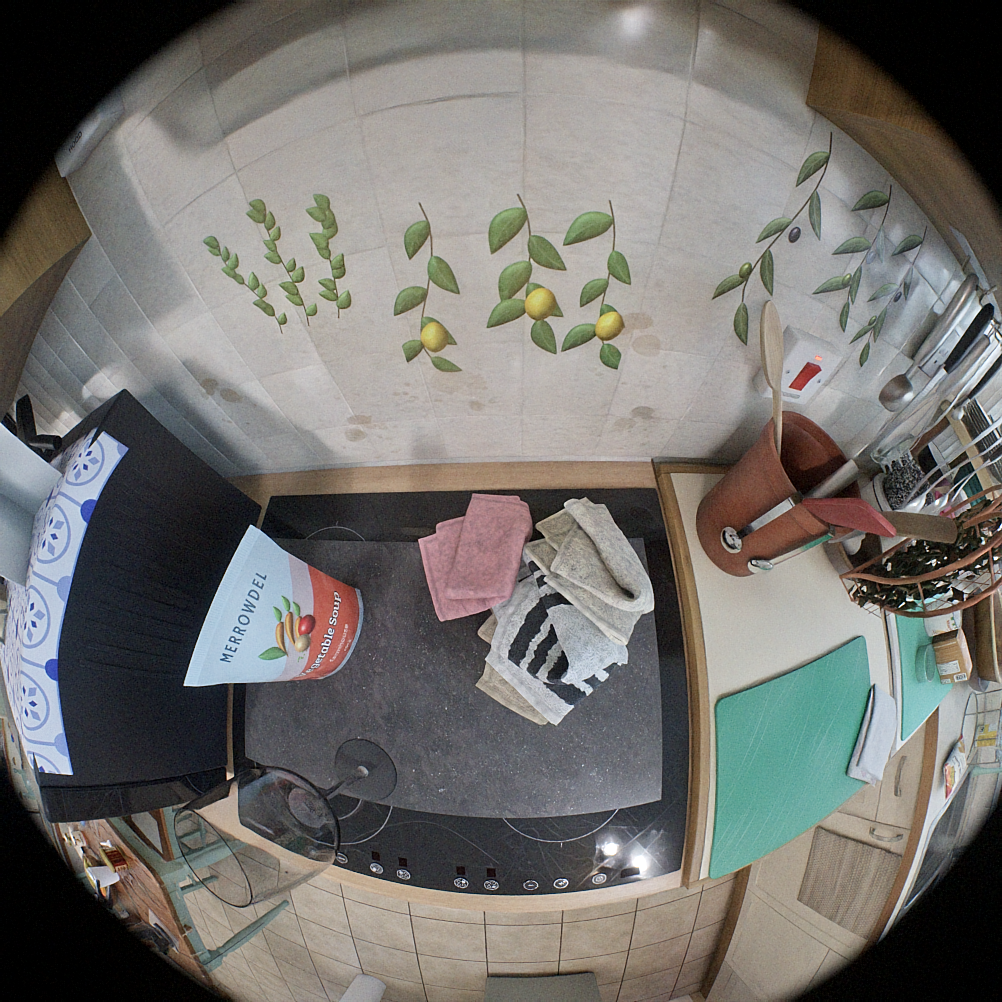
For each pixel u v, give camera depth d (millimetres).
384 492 400
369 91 62
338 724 262
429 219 154
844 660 239
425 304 218
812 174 68
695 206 130
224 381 252
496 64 57
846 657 240
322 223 140
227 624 154
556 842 200
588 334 247
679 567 340
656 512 378
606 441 389
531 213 153
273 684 276
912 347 144
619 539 333
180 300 148
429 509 386
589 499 388
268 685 274
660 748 245
